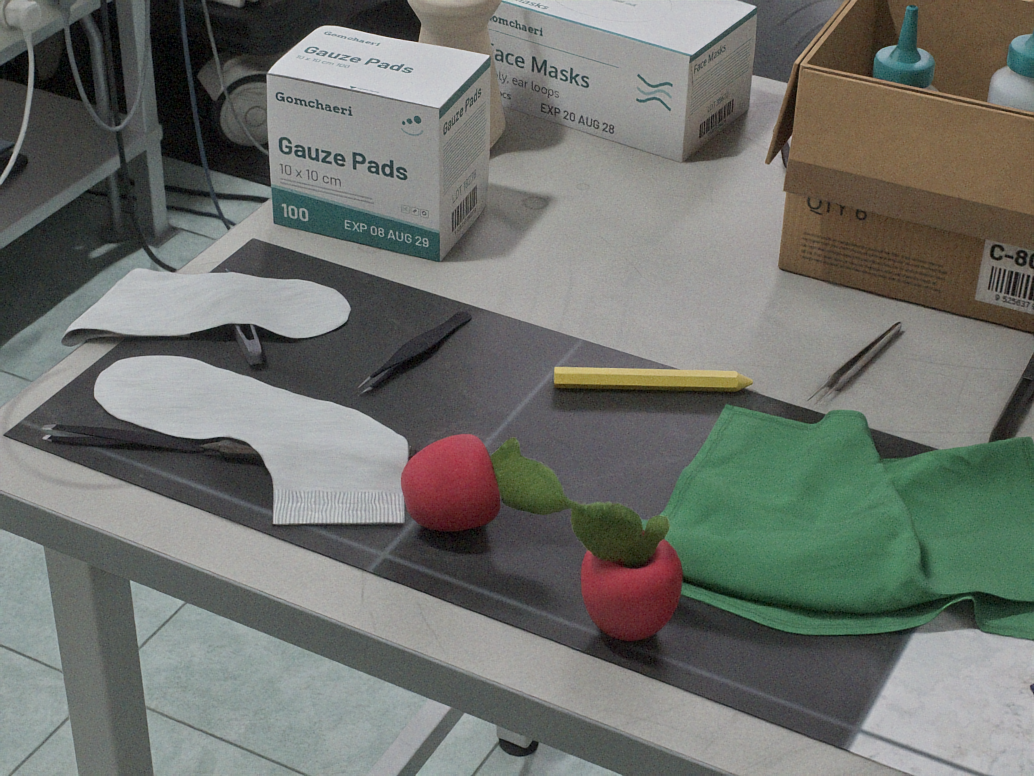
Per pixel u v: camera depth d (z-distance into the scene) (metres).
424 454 1.076
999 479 1.125
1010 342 1.262
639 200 1.400
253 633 2.147
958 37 1.359
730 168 1.440
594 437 1.169
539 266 1.326
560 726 0.993
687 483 1.119
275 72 1.299
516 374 1.220
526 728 1.006
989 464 1.125
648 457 1.154
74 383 1.204
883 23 1.378
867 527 1.059
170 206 2.875
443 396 1.200
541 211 1.385
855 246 1.292
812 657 1.019
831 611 1.040
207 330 1.254
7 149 2.602
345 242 1.346
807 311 1.287
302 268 1.316
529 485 1.081
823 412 1.196
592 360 1.234
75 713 1.271
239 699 2.065
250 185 2.940
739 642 1.027
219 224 2.847
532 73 1.482
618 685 1.001
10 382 2.519
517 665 1.012
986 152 1.207
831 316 1.283
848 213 1.282
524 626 1.034
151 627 2.152
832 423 1.158
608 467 1.146
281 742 2.016
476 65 1.313
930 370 1.235
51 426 1.150
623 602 0.993
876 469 1.125
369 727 2.035
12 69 3.173
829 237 1.297
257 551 1.081
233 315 1.243
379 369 1.205
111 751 1.273
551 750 2.013
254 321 1.239
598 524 0.985
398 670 1.031
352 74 1.298
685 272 1.323
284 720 2.041
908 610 1.047
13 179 2.598
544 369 1.225
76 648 1.233
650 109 1.438
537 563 1.075
